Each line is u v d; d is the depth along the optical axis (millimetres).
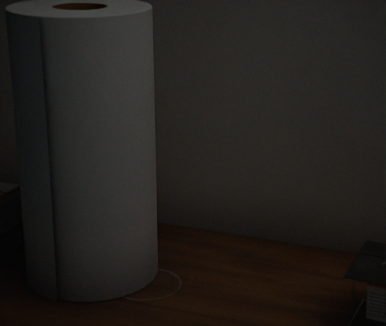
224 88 731
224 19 712
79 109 594
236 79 724
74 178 611
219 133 746
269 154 734
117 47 590
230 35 714
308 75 698
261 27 701
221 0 708
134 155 624
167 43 739
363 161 703
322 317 620
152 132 644
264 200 749
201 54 730
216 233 770
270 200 747
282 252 729
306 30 688
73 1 652
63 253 633
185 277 683
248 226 763
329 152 712
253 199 753
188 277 683
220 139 747
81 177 611
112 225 628
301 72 700
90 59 584
